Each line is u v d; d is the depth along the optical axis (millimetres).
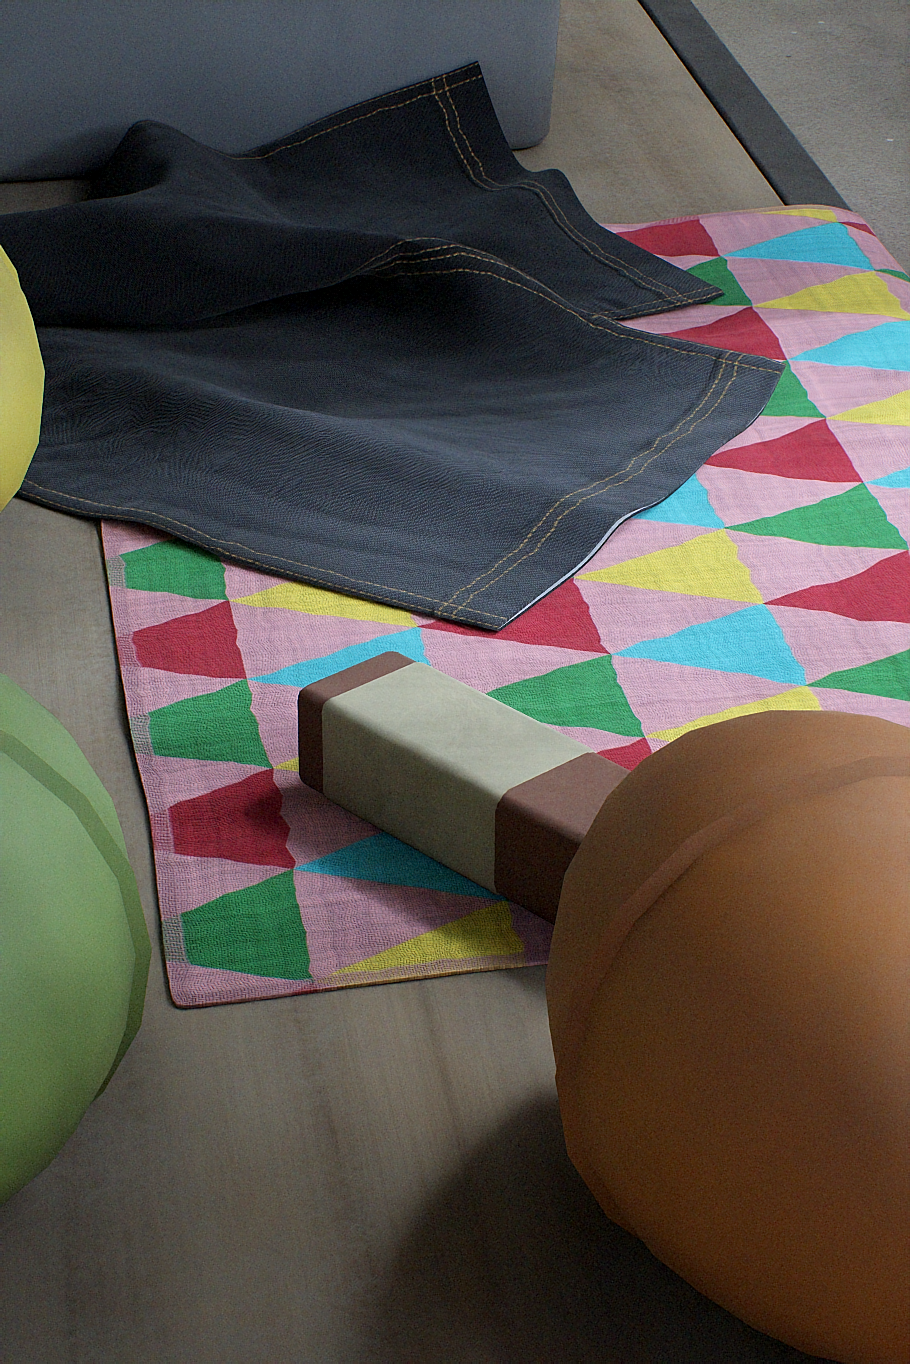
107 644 922
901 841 600
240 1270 671
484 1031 749
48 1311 659
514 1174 701
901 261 1822
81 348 1086
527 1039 747
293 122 1279
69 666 910
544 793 784
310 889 803
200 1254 676
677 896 611
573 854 768
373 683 833
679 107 1361
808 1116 577
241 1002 760
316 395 1073
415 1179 699
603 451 1033
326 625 931
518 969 773
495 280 1099
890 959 583
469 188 1260
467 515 984
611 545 978
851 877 595
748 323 1134
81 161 1269
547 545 971
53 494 1007
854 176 1951
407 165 1269
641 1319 658
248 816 834
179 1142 711
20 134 1258
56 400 1062
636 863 626
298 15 1256
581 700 891
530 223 1195
